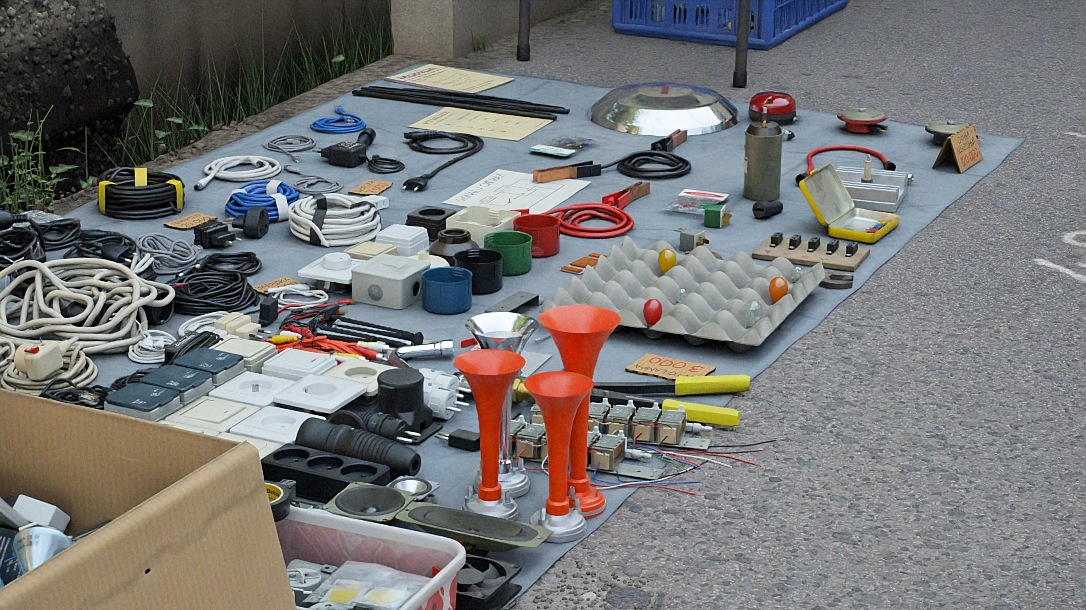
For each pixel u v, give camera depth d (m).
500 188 3.506
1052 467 2.500
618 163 3.623
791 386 2.728
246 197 3.335
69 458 1.987
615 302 2.944
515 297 2.973
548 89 4.111
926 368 2.788
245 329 2.838
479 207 3.281
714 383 2.682
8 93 3.719
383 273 2.978
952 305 3.010
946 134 3.729
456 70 4.234
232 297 2.963
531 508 2.386
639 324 2.845
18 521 1.966
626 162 3.610
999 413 2.650
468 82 4.146
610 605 2.178
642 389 2.679
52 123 3.839
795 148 3.741
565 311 2.348
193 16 4.603
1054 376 2.764
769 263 3.167
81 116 3.920
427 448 2.535
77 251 3.171
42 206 3.416
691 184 3.538
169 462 1.933
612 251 3.095
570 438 2.354
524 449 2.496
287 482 2.364
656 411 2.570
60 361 2.685
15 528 1.960
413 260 3.030
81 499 1.996
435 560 2.122
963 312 2.984
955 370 2.782
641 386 2.677
